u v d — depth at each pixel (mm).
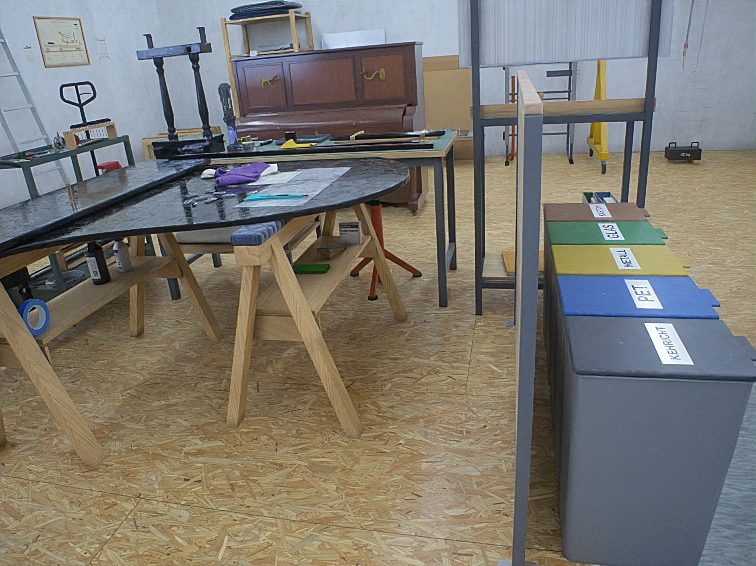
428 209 4447
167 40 6743
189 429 1970
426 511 1531
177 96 7002
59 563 1439
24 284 2600
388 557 1397
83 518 1592
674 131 5857
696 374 1050
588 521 1265
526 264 1000
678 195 4286
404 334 2516
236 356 1833
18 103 4725
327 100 4299
